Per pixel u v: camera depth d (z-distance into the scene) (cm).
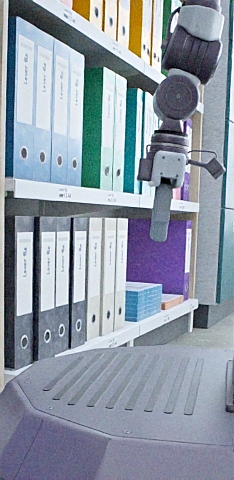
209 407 67.6
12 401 70.1
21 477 60.6
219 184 244.6
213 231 248.3
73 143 140.3
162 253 235.7
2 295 116.1
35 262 127.0
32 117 121.3
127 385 75.0
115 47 151.0
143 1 171.2
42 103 124.8
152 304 198.4
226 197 245.6
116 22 155.4
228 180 246.4
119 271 168.8
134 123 177.3
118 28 156.1
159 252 236.1
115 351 94.2
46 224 127.9
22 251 121.9
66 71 133.1
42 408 65.2
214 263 250.0
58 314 138.2
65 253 138.5
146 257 238.4
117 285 168.3
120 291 171.0
